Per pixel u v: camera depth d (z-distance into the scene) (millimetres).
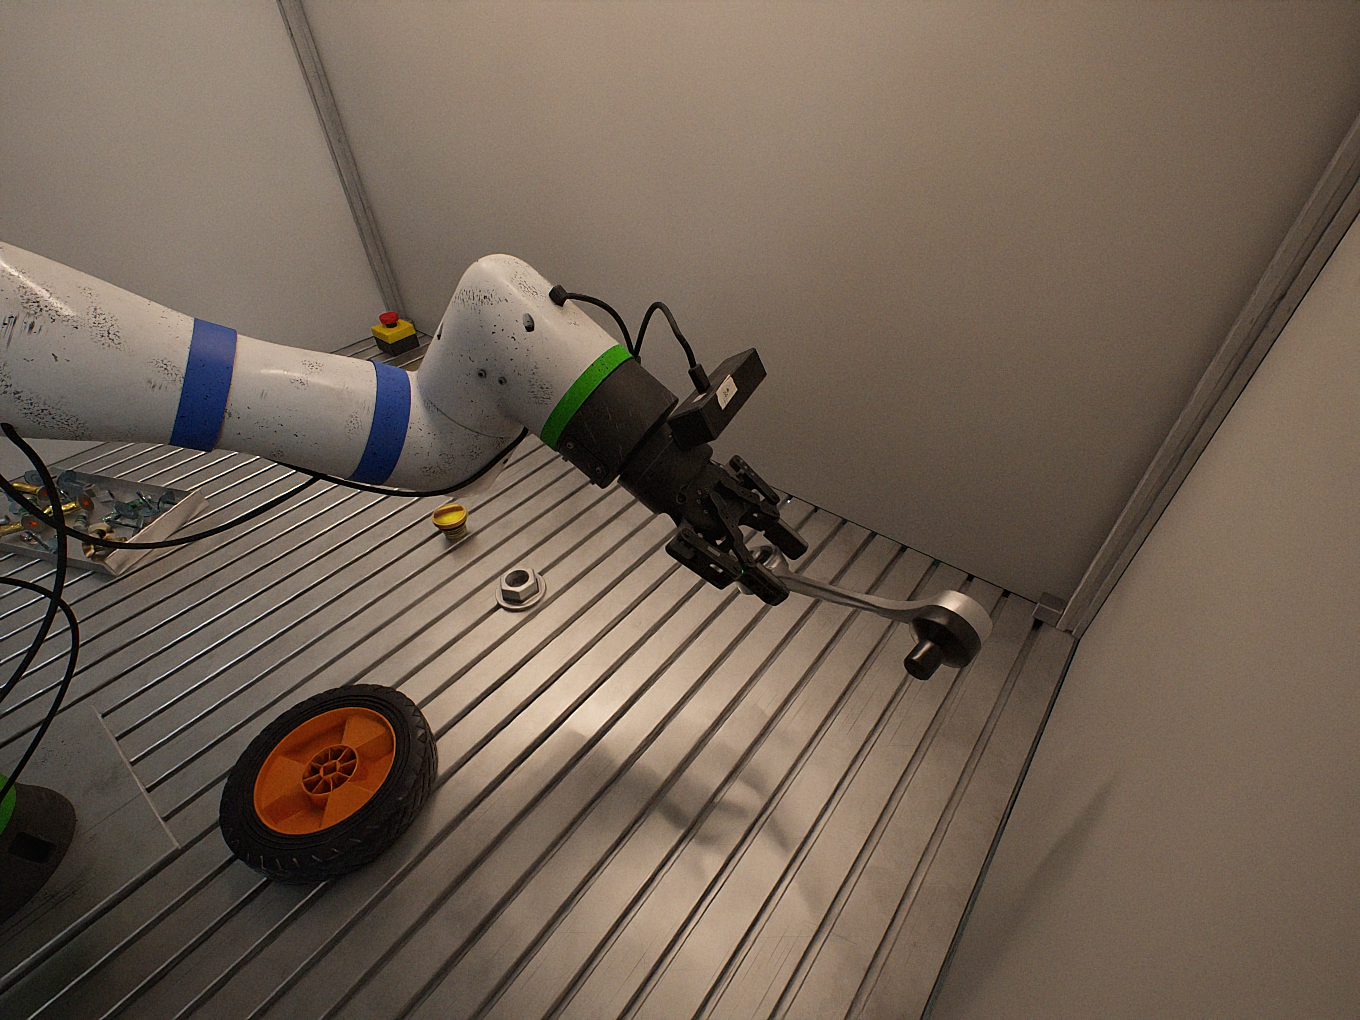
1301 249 479
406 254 1358
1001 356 685
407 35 996
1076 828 360
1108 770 355
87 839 621
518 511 996
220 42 1080
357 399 483
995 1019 327
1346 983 119
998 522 798
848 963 535
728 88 715
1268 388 449
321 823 609
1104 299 596
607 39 778
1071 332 629
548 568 907
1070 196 570
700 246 858
